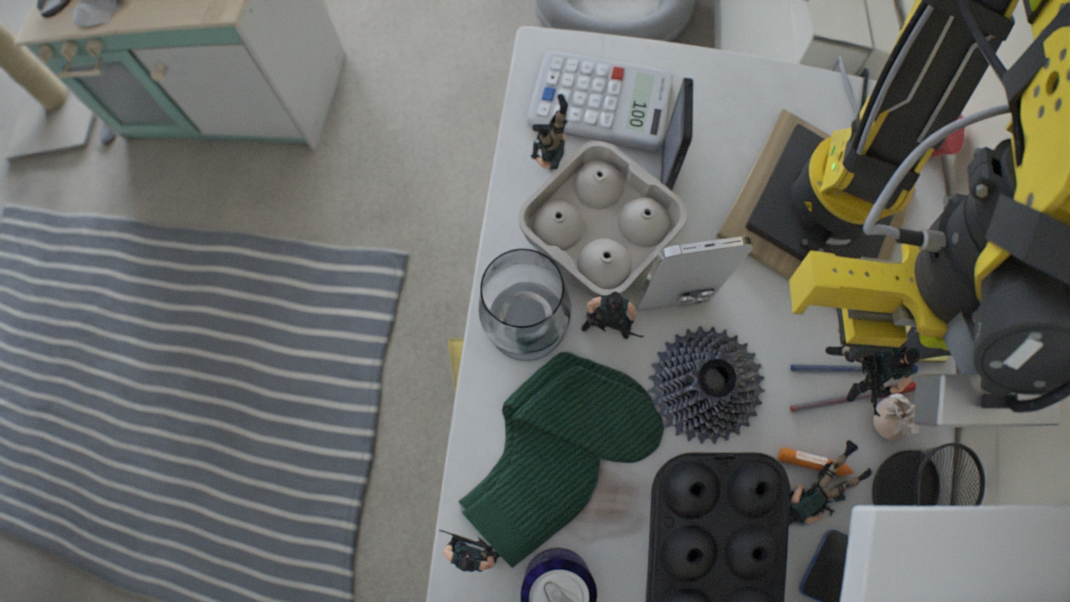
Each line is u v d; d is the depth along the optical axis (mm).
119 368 1416
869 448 619
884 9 821
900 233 300
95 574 1270
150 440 1367
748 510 560
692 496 553
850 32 803
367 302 1439
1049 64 209
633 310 584
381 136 1563
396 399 1390
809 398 637
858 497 606
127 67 1212
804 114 726
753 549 536
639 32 1491
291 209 1518
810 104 729
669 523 569
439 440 1364
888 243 669
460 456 632
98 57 1170
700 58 749
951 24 396
